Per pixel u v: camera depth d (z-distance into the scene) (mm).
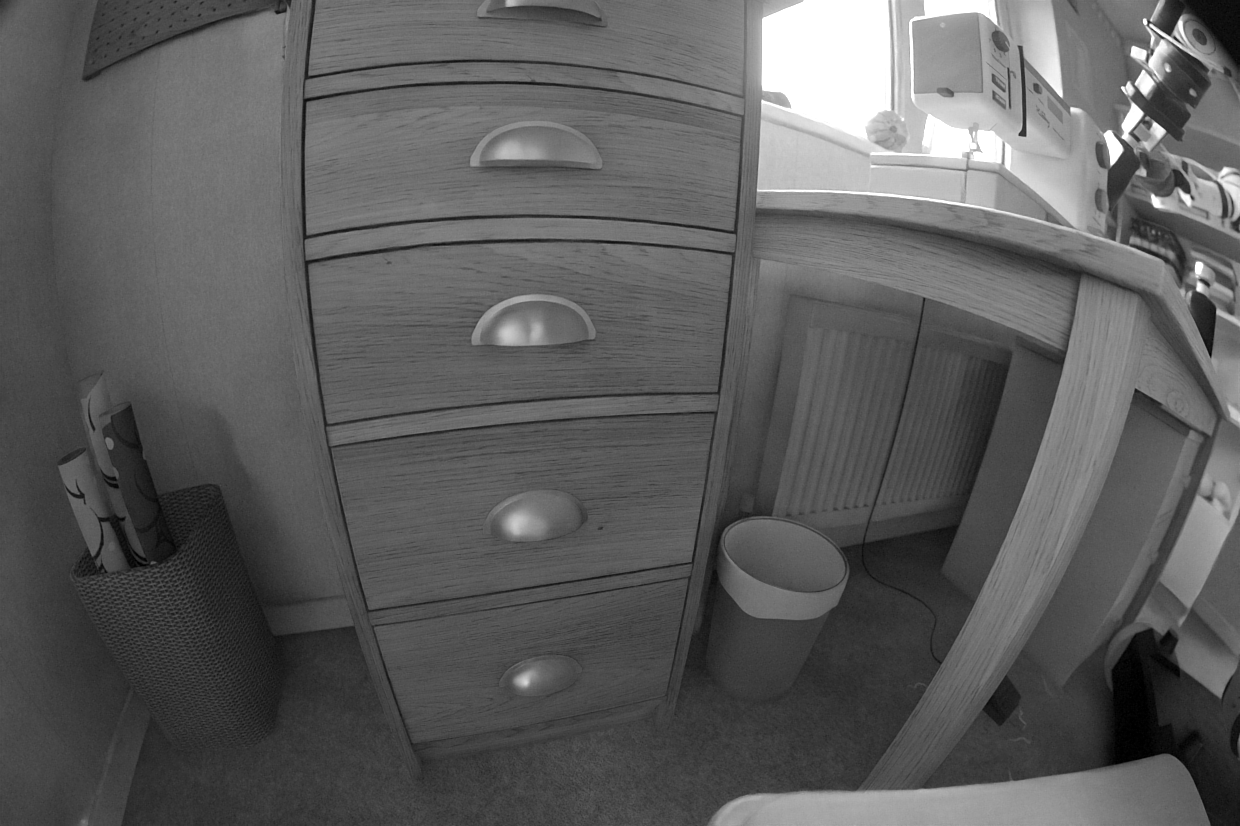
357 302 340
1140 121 177
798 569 840
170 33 255
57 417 474
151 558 501
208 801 576
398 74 243
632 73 289
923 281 335
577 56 268
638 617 612
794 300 784
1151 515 541
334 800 626
